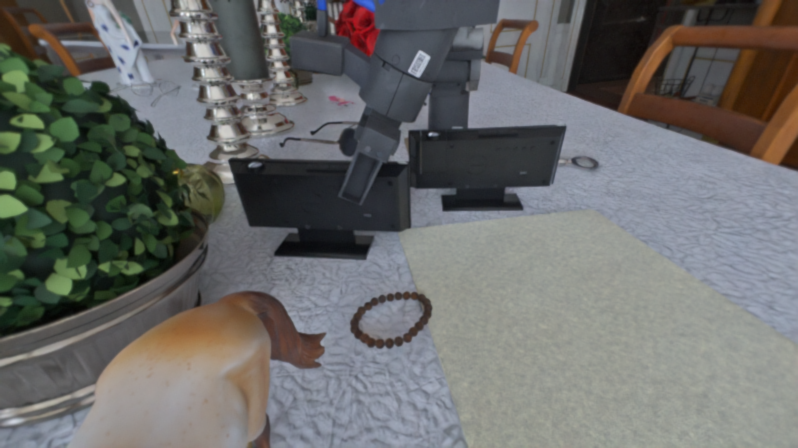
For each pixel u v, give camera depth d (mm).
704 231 444
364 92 339
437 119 665
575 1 4403
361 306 338
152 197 271
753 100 1965
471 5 298
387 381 280
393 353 301
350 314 341
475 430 243
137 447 118
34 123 215
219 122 586
